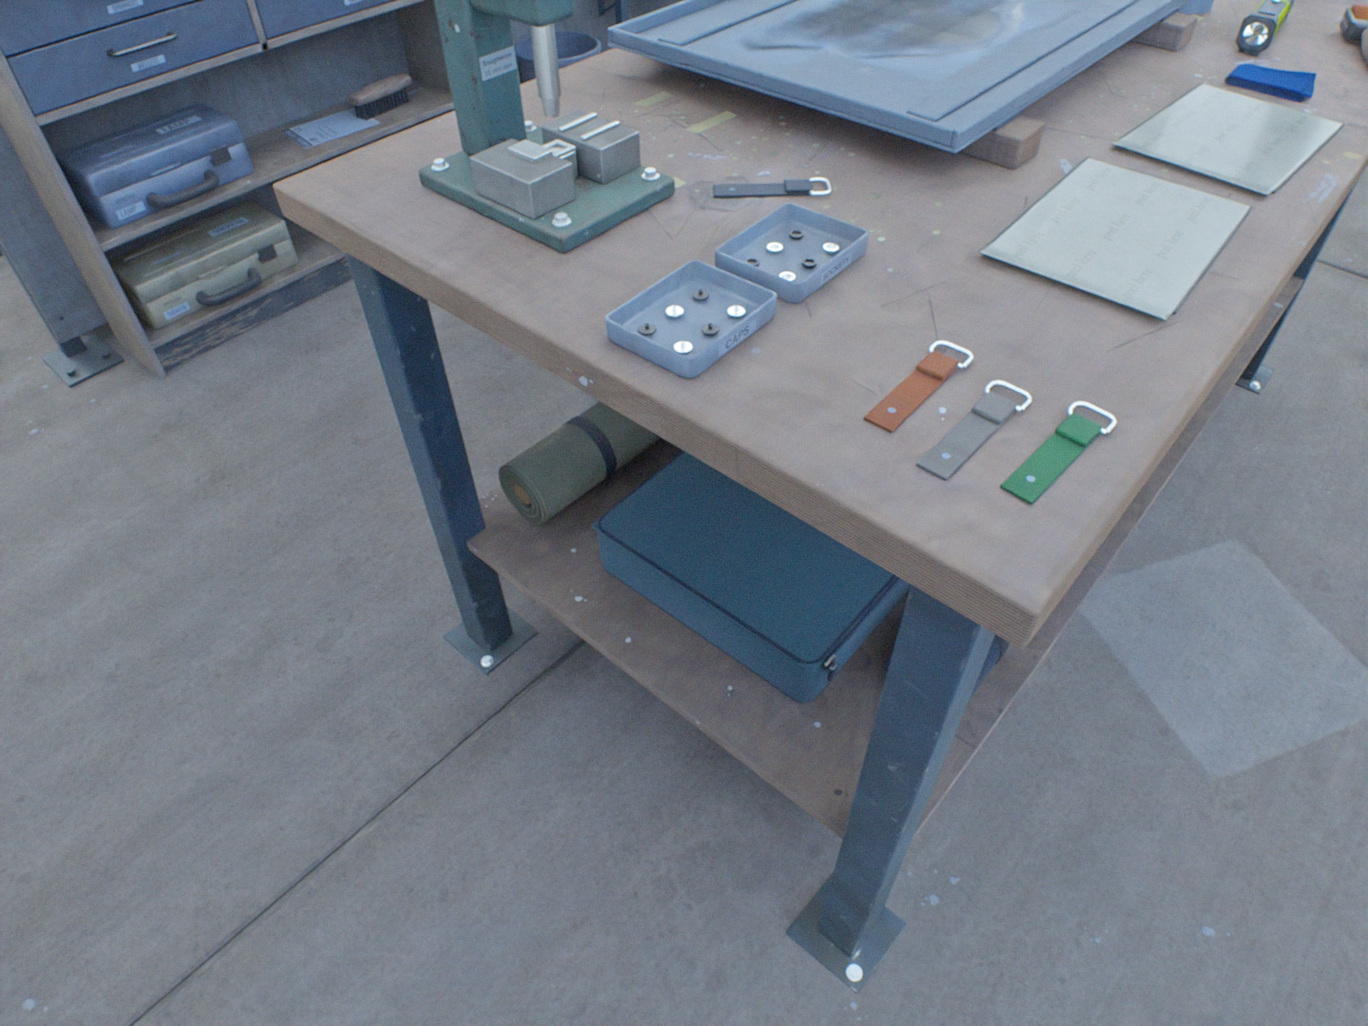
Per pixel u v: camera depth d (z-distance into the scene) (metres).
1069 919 1.212
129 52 1.704
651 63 1.189
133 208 1.915
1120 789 1.345
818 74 1.032
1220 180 0.932
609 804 1.347
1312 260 1.804
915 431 0.654
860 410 0.671
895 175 0.944
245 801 1.356
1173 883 1.242
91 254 1.888
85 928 1.220
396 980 1.173
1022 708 1.449
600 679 1.504
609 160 0.884
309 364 2.144
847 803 1.049
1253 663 1.498
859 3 1.219
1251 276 0.798
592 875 1.271
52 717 1.462
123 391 2.086
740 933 1.211
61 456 1.927
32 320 2.314
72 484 1.863
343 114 2.318
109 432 1.981
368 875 1.274
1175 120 1.034
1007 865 1.268
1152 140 0.995
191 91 2.083
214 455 1.919
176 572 1.685
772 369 0.709
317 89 2.315
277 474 1.873
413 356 1.103
